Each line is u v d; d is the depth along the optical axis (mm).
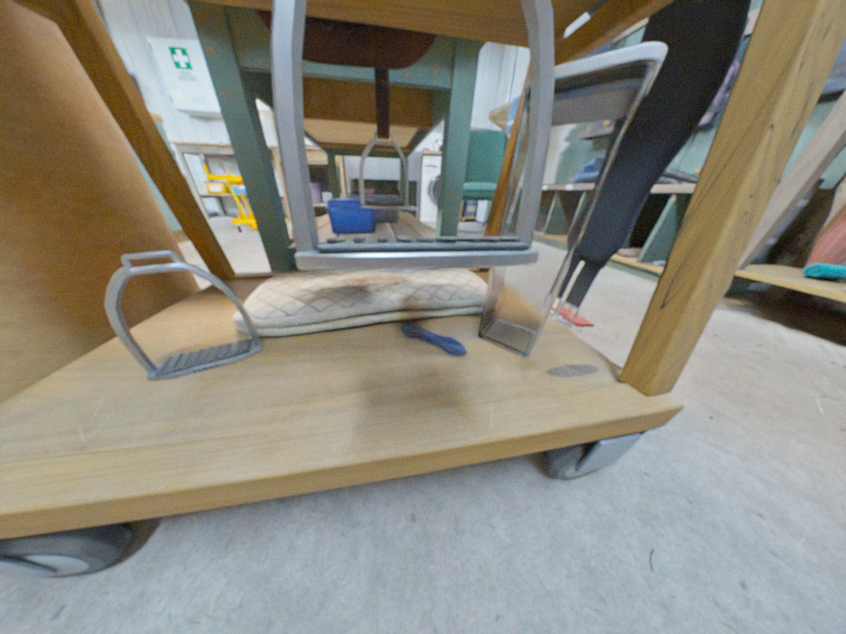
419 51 376
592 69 164
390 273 492
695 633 196
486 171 2130
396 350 313
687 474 318
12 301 273
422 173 2828
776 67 145
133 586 214
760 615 204
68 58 299
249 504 278
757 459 337
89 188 316
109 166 341
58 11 251
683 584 223
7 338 278
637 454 343
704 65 202
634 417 220
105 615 198
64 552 186
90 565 206
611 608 210
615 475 316
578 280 344
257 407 225
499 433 198
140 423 205
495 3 267
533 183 101
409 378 266
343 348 314
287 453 178
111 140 350
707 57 199
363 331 354
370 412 224
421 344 327
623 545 250
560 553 244
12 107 249
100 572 221
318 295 378
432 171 2817
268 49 463
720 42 190
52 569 191
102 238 333
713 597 215
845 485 302
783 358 566
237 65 464
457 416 213
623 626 200
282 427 207
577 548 248
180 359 270
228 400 231
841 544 247
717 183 177
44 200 278
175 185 396
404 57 376
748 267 792
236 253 1372
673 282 209
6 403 217
